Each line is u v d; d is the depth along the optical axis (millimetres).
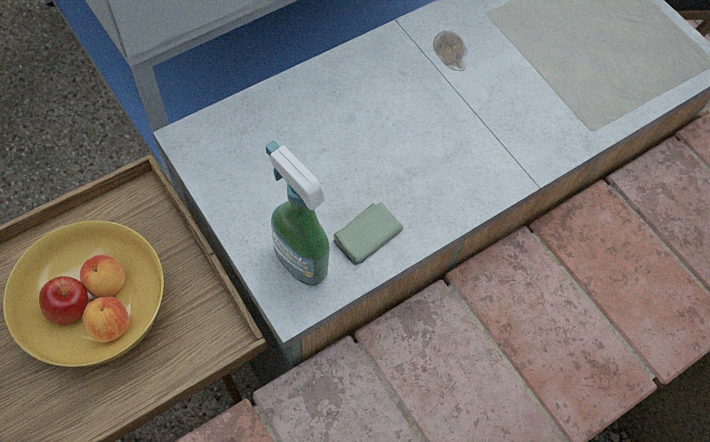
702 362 1504
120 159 2244
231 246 1139
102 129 2291
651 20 1429
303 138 1244
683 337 1252
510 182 1229
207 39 1605
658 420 1768
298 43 2210
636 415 1846
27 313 1147
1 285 1205
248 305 1342
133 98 2074
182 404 1905
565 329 1245
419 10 1401
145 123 2036
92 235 1200
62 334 1159
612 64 1368
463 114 1290
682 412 1663
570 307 1265
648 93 1340
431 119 1281
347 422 1146
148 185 1313
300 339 1114
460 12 1406
